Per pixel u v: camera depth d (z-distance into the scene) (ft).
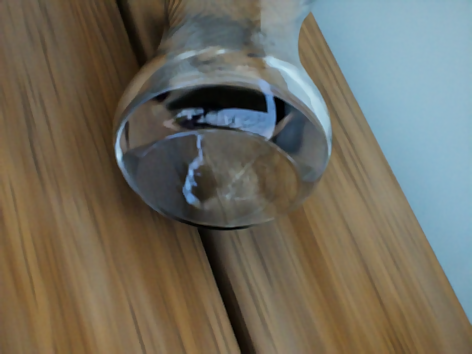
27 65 0.650
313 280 0.674
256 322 0.615
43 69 0.657
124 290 0.570
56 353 0.514
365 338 0.666
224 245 0.647
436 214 0.946
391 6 0.996
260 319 0.619
